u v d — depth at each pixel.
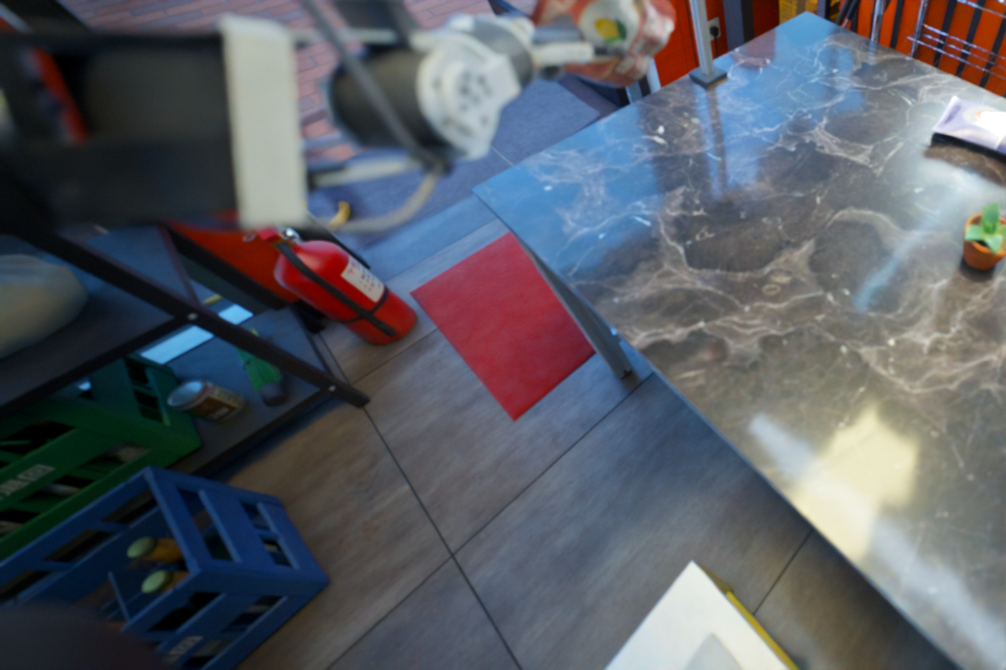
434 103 0.249
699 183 0.826
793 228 0.770
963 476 0.542
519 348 1.397
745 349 0.630
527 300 1.501
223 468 1.170
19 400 0.794
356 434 1.233
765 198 0.810
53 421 0.891
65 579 0.870
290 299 1.350
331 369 1.339
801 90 1.022
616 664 0.641
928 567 0.485
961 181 0.861
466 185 1.818
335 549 1.076
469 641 0.988
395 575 1.052
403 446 1.220
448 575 1.056
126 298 0.911
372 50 0.254
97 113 0.183
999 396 0.605
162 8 2.542
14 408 0.794
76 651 0.137
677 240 0.742
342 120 0.248
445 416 1.273
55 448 0.886
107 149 0.179
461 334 1.417
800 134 0.926
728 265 0.716
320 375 1.150
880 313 0.675
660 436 1.266
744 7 1.711
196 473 1.052
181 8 2.550
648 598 1.047
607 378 1.361
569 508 1.150
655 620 0.672
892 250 0.750
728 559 1.100
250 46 0.202
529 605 1.030
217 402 1.075
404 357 1.372
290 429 1.233
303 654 0.963
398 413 1.272
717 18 2.041
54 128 0.172
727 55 1.099
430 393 1.310
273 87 0.208
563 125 2.076
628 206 0.783
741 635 0.666
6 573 0.803
